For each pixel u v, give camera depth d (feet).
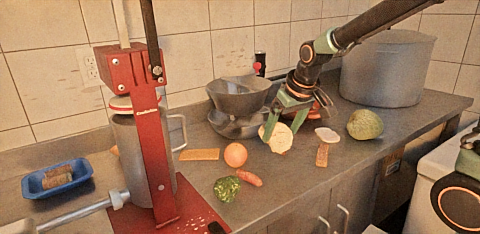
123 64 1.411
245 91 3.291
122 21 1.526
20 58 2.358
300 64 1.681
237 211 2.000
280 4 3.739
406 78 3.494
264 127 2.072
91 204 1.767
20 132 2.523
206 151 2.793
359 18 1.292
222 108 2.857
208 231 1.803
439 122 3.368
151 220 1.920
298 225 2.411
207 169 2.523
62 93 2.615
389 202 3.886
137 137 1.646
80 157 2.830
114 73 1.400
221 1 3.240
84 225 1.941
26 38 2.339
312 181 2.286
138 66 1.456
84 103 2.749
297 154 2.693
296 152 2.729
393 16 1.164
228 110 2.827
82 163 2.560
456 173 1.037
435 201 1.093
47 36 2.416
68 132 2.750
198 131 3.281
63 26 2.458
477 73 3.816
